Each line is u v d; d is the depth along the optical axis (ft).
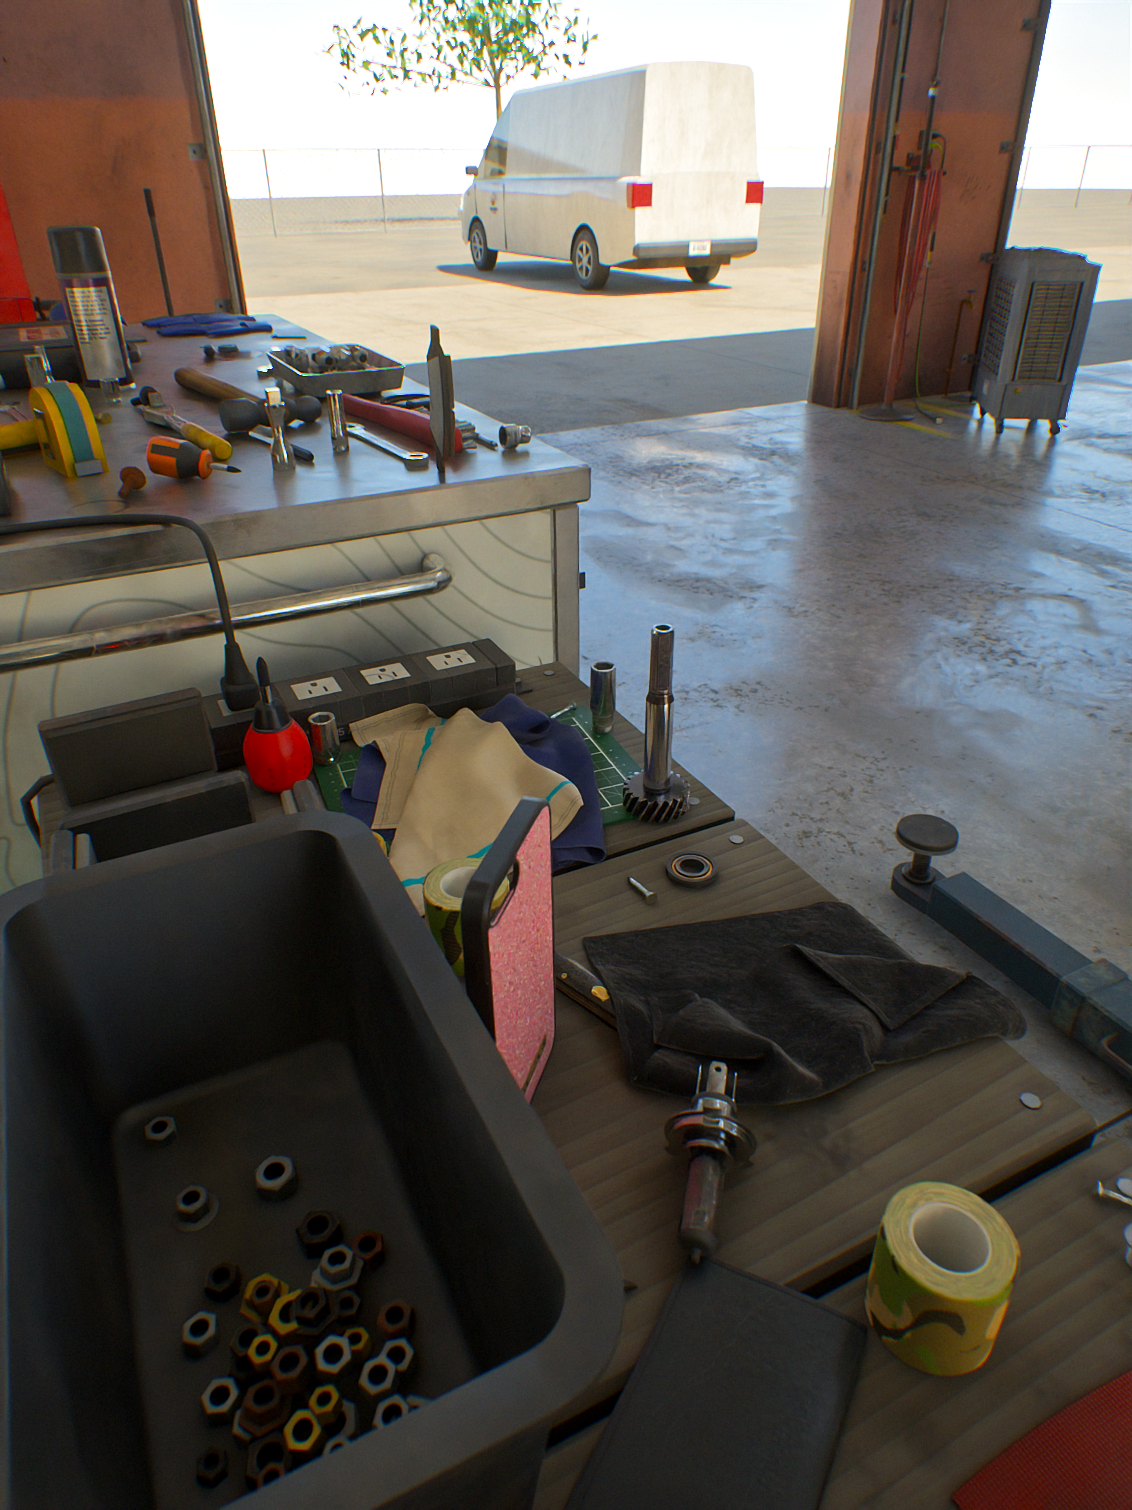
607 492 15.984
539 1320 1.022
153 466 3.061
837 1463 1.188
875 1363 1.287
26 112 13.229
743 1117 1.625
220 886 1.553
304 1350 1.215
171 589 2.815
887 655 10.497
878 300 20.631
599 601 11.923
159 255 11.996
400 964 1.314
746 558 13.179
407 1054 1.360
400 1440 0.815
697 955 1.951
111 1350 1.193
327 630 3.082
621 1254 1.422
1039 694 9.677
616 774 2.537
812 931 1.995
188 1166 1.542
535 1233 0.989
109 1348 1.188
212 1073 1.673
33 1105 1.225
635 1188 1.514
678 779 2.404
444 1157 1.267
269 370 4.759
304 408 3.754
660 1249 1.427
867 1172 1.533
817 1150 1.568
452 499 3.055
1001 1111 1.628
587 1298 0.916
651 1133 1.600
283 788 2.449
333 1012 1.720
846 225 19.812
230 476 3.141
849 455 17.852
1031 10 19.195
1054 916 6.811
